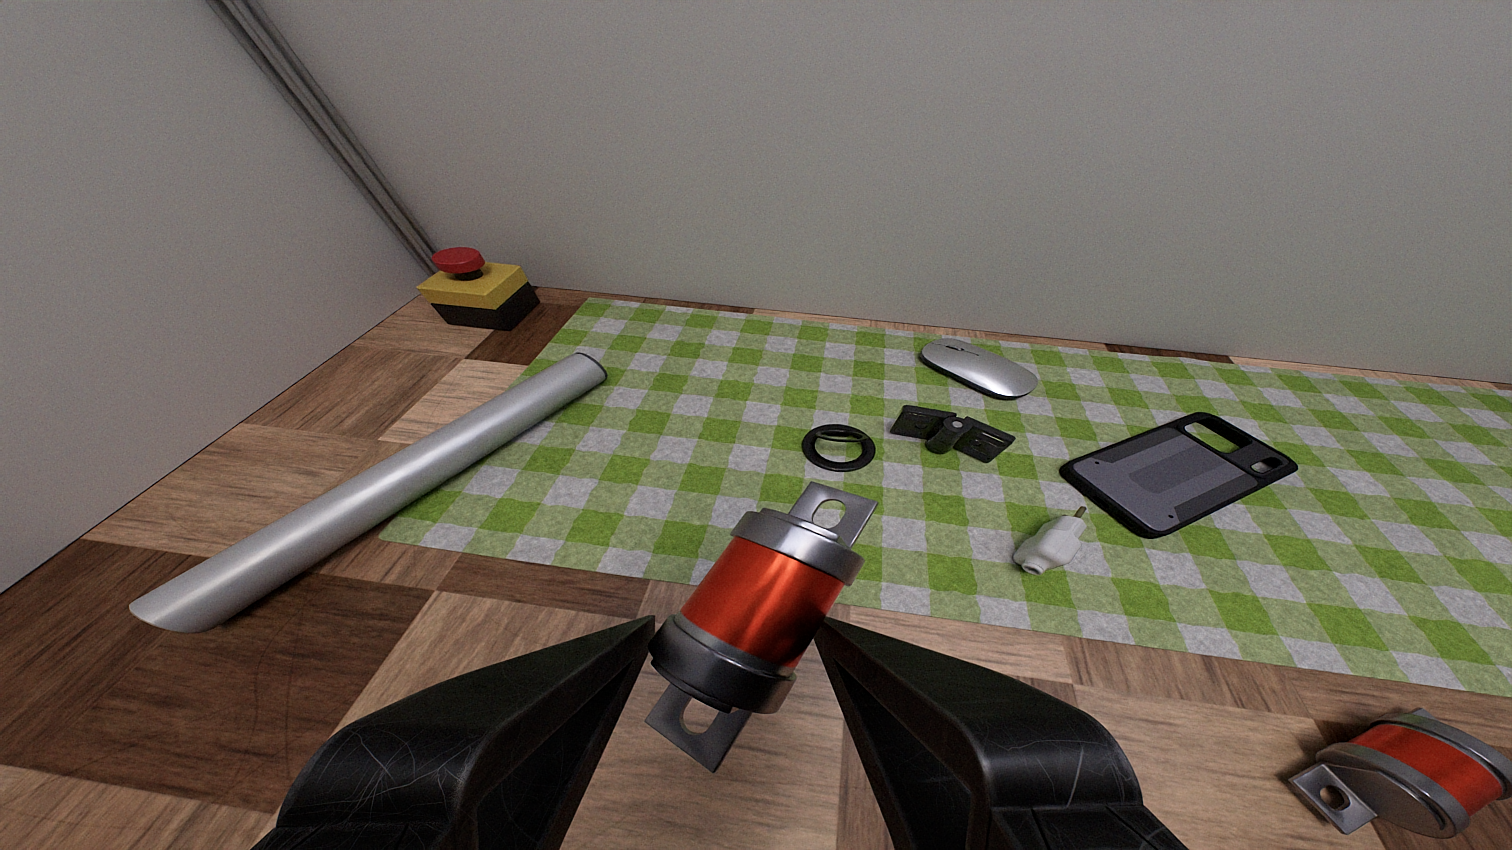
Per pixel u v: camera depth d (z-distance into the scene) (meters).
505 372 0.398
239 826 0.191
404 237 0.440
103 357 0.272
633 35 0.282
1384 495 0.332
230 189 0.313
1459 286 0.356
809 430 0.358
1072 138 0.300
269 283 0.346
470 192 0.401
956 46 0.266
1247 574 0.285
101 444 0.279
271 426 0.345
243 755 0.208
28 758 0.204
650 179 0.367
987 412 0.380
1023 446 0.353
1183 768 0.217
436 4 0.282
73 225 0.252
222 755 0.207
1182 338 0.441
